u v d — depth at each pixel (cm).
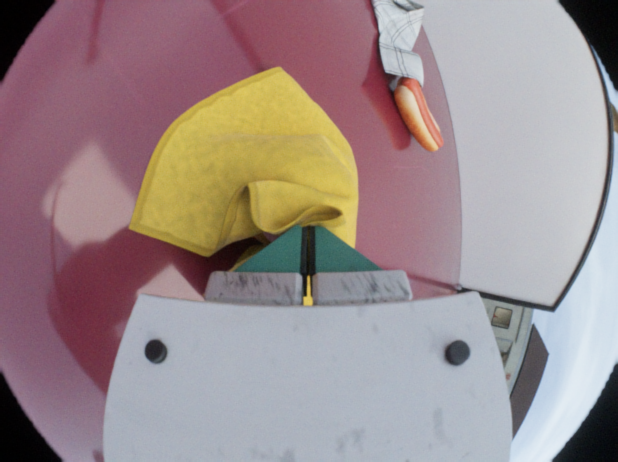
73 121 6.3
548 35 11.6
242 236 10.7
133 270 10.1
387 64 22.2
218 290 6.8
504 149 45.1
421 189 36.0
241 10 11.0
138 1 5.9
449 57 38.2
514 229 57.9
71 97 5.7
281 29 13.7
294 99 14.7
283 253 8.5
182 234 11.4
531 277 62.3
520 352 254.8
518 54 24.2
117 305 9.4
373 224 25.9
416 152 32.9
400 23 25.6
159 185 10.5
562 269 47.7
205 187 11.1
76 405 5.7
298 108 15.1
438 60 40.7
